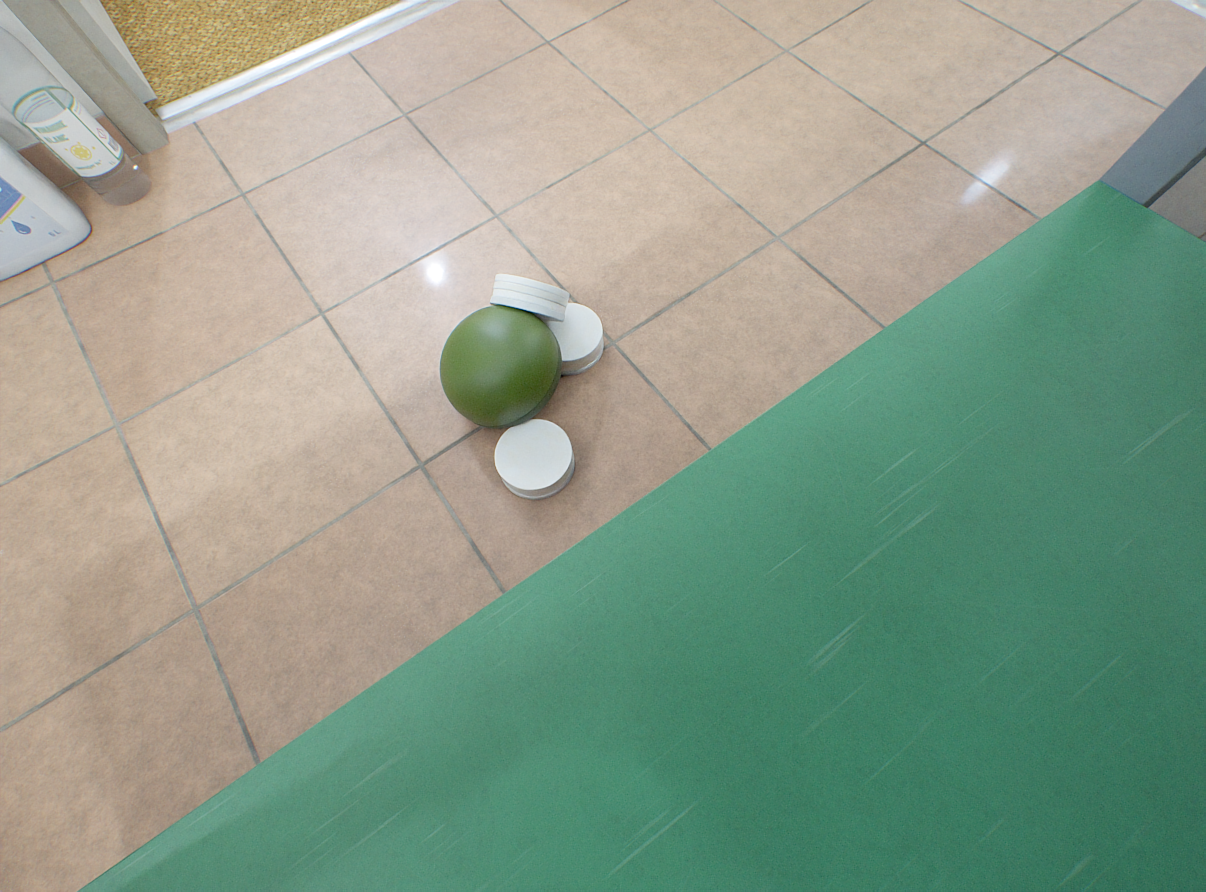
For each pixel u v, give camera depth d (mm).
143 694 658
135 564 722
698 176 939
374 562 705
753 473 473
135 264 928
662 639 425
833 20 1076
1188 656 401
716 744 394
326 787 398
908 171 916
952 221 869
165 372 839
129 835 603
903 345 515
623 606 436
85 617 698
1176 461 457
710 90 1021
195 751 631
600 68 1063
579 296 853
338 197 966
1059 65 987
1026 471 461
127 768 628
